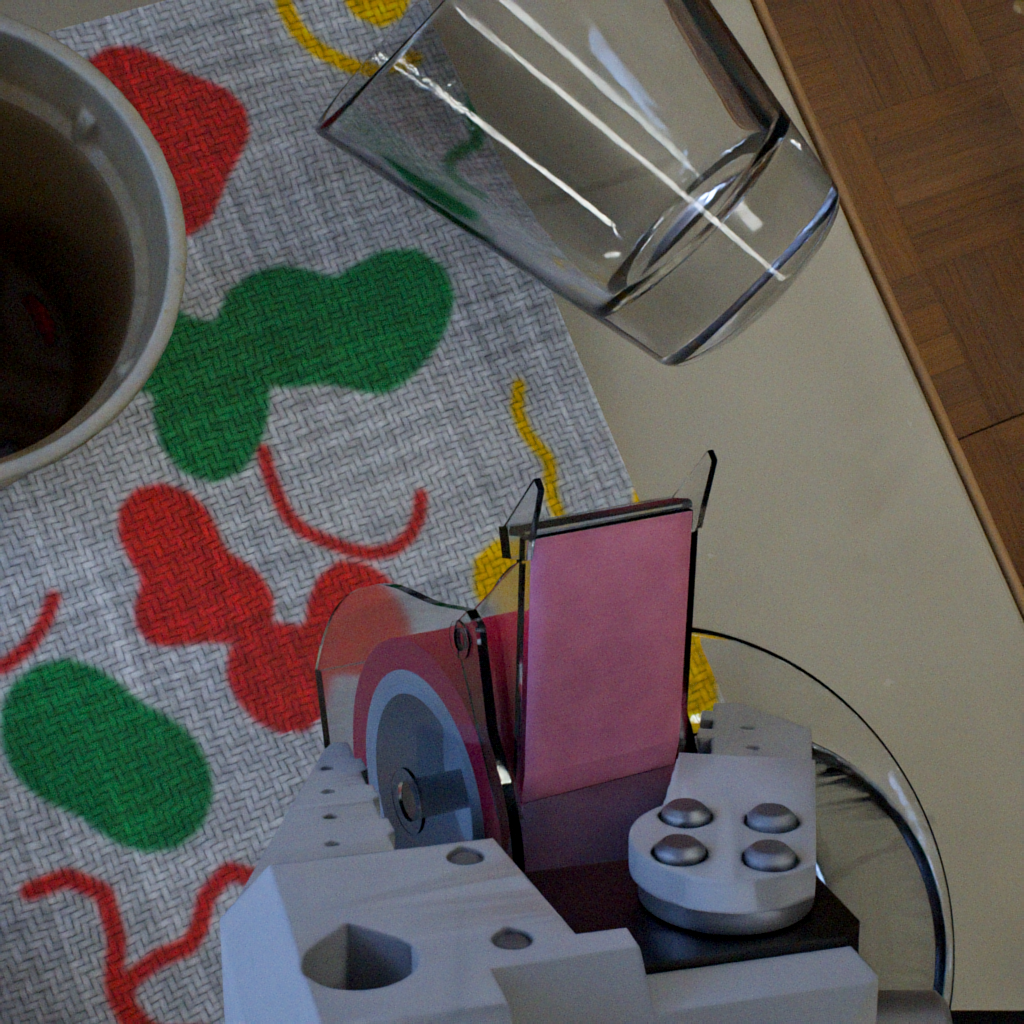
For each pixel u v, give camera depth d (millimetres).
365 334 444
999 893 457
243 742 417
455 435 444
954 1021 205
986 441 1350
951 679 465
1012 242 1389
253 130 447
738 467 463
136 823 408
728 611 454
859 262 483
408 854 214
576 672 246
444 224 454
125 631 415
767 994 193
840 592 463
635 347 462
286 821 243
